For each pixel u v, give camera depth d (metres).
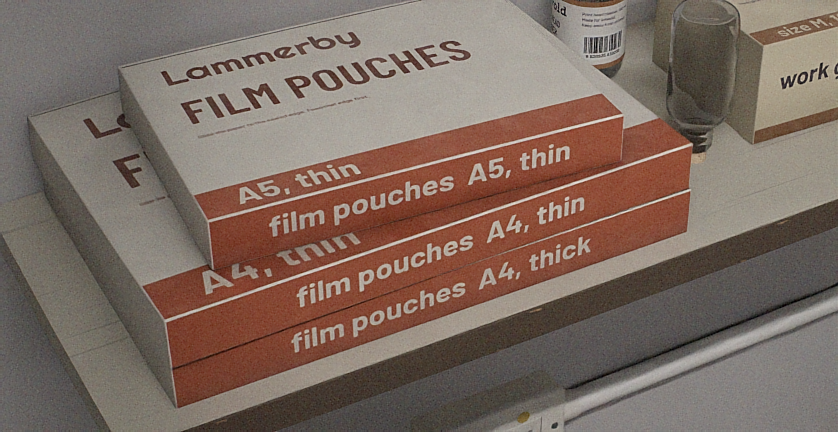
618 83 1.098
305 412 0.841
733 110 1.055
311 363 0.850
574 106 0.898
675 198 0.946
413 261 0.852
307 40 0.938
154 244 0.822
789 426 1.541
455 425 1.240
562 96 0.906
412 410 1.242
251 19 0.988
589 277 0.926
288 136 0.856
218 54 0.919
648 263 0.941
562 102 0.901
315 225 0.827
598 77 0.984
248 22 0.988
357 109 0.881
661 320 1.355
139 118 0.879
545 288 0.916
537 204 0.885
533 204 0.883
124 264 0.808
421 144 0.858
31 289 0.879
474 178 0.865
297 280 0.812
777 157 1.039
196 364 0.805
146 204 0.849
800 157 1.041
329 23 0.955
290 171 0.830
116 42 0.940
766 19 1.036
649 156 0.919
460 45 0.944
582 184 0.897
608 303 0.933
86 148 0.888
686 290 1.354
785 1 1.058
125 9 0.932
